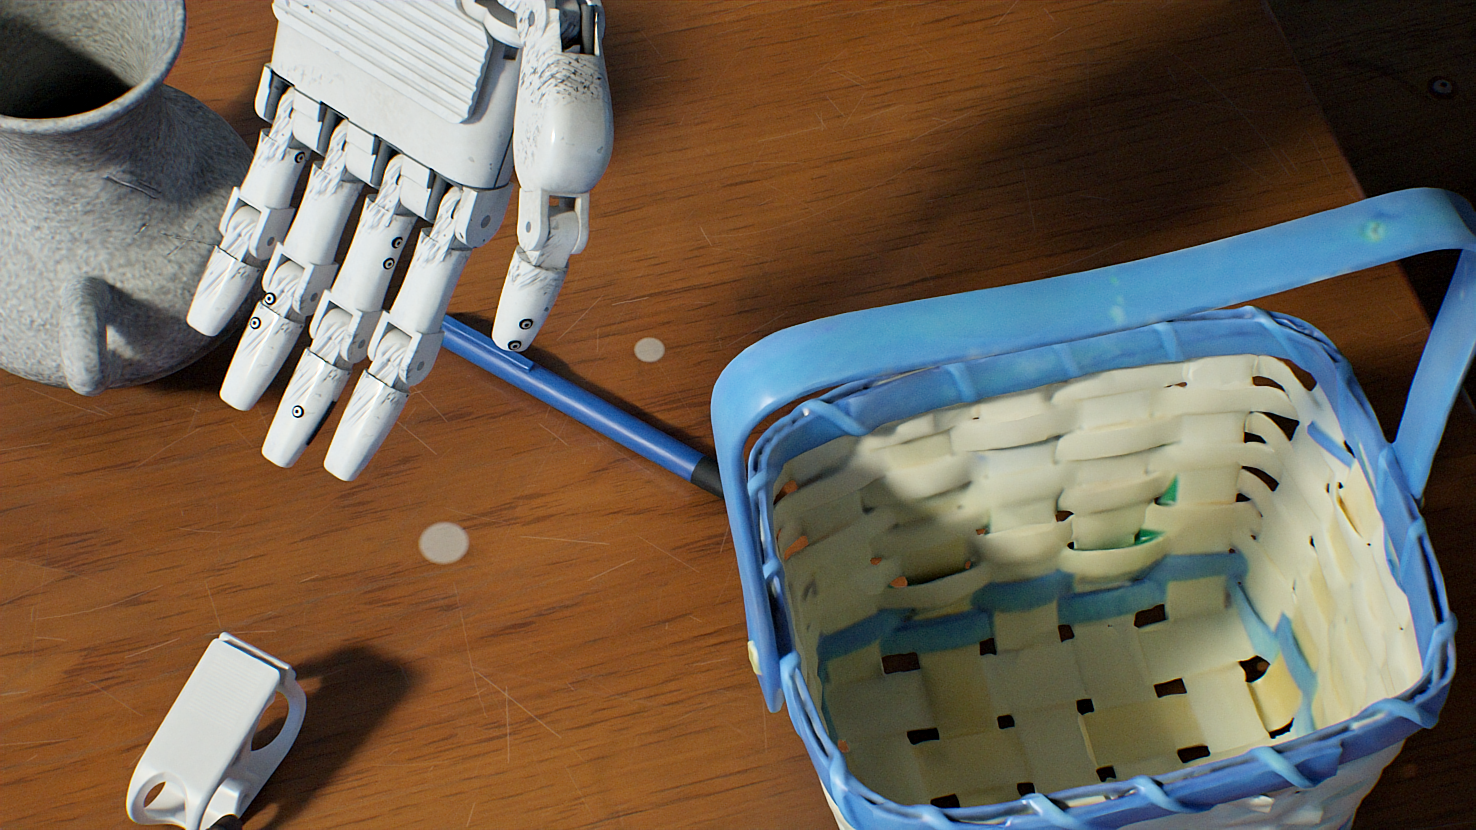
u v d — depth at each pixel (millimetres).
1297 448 960
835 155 1126
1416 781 990
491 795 980
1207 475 983
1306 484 958
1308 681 975
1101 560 990
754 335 1081
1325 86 1321
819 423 932
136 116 964
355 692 999
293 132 884
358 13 849
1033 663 1002
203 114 1036
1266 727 991
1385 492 908
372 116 860
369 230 874
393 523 1035
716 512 1040
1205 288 806
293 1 860
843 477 949
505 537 1033
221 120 1041
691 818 977
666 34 1156
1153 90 1146
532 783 983
